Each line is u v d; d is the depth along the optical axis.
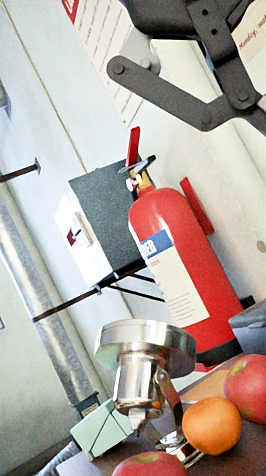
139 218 0.951
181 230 0.933
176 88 0.211
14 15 1.895
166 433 0.592
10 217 2.488
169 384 0.494
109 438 0.608
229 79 0.206
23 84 2.199
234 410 0.448
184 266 0.924
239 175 0.909
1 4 1.961
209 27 0.199
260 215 0.901
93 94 1.505
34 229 3.627
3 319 3.679
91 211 1.232
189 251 0.927
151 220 0.938
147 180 1.003
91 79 1.470
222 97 0.213
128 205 1.265
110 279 1.508
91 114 1.591
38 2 1.603
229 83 0.207
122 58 0.212
